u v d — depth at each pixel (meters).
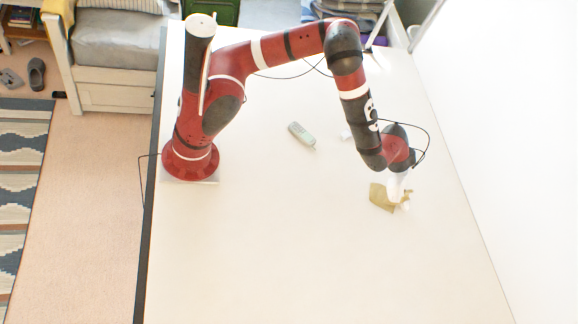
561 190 1.323
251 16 2.632
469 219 1.690
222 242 1.377
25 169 2.293
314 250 1.442
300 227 1.479
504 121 1.567
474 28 1.753
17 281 1.983
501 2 1.610
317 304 1.338
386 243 1.530
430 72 2.049
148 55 2.297
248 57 1.310
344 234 1.508
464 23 1.817
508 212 1.529
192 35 1.012
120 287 2.077
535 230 1.411
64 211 2.221
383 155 1.309
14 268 2.006
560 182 1.327
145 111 2.633
